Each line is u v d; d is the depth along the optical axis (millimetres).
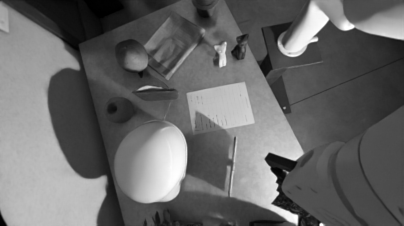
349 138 1284
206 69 585
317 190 140
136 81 599
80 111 548
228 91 562
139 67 506
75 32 1175
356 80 1364
